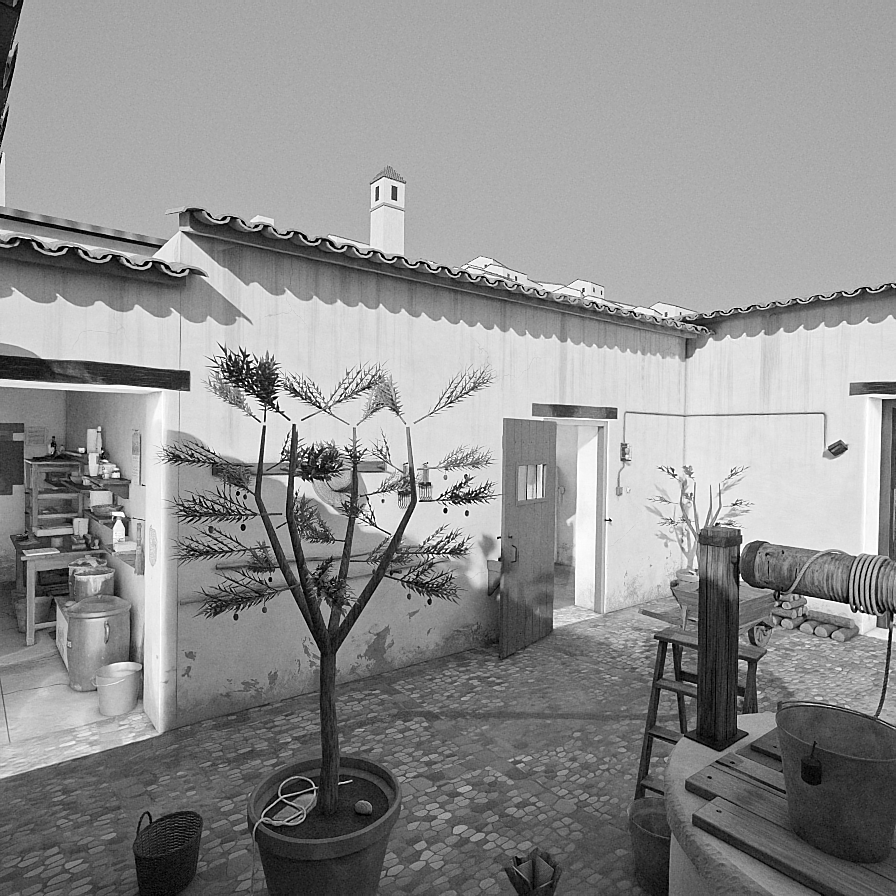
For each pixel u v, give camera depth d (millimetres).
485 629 5442
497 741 3718
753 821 1603
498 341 5465
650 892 2494
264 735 3750
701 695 2109
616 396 6555
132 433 4841
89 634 4323
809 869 1428
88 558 5236
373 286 4647
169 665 3795
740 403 6881
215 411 3934
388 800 2420
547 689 4501
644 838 2479
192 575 3868
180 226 3780
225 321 3963
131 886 2494
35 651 5135
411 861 2659
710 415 7141
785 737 1551
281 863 2133
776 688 4595
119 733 3754
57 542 5616
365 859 2186
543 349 5833
